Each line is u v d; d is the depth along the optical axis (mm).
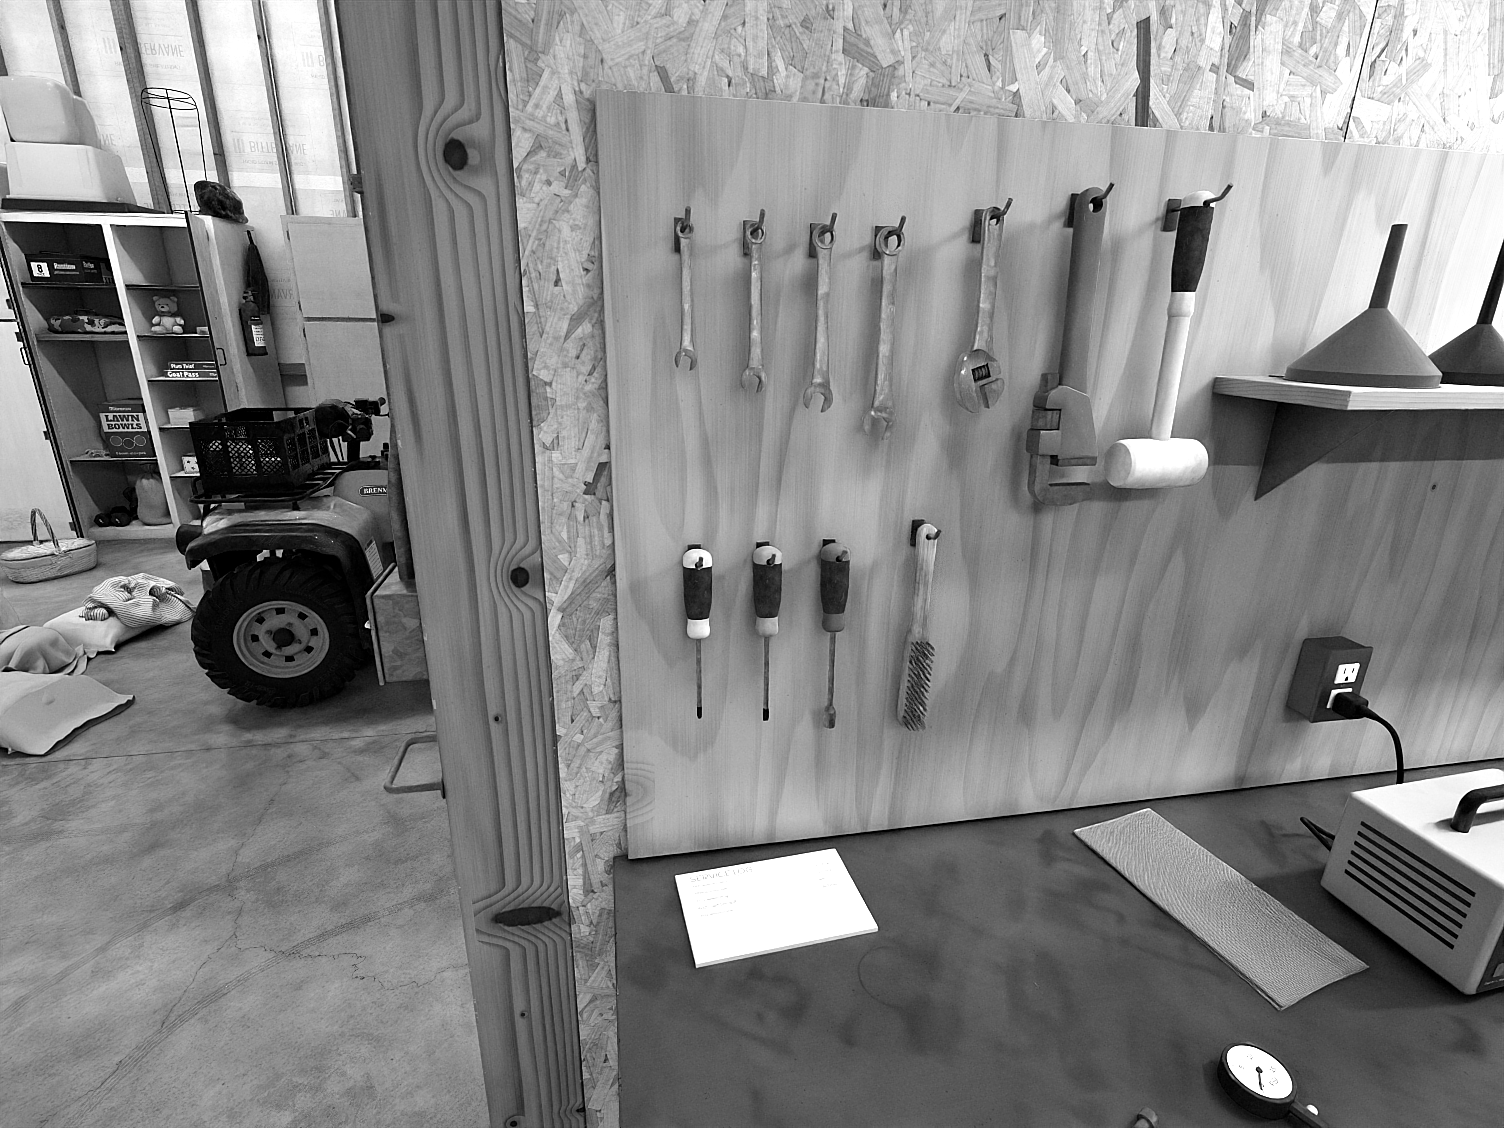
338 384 5134
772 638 911
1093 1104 685
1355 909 898
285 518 2984
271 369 5546
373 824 2409
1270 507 988
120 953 1913
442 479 801
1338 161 853
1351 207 874
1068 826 1060
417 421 778
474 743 905
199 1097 1568
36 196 4575
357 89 679
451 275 741
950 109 778
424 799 2537
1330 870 926
